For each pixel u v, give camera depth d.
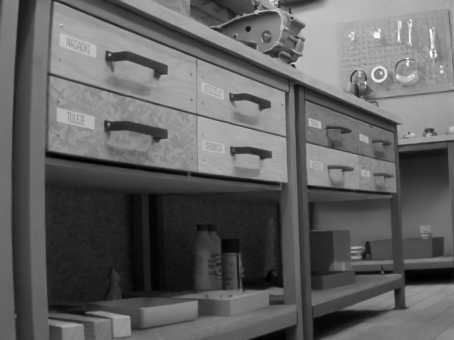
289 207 2.164
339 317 2.961
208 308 1.837
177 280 2.555
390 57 5.227
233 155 1.860
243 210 3.130
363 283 2.765
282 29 2.551
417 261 4.258
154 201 2.413
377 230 4.963
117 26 1.480
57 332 1.223
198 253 2.405
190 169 1.653
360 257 4.581
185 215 2.686
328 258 2.991
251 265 3.116
